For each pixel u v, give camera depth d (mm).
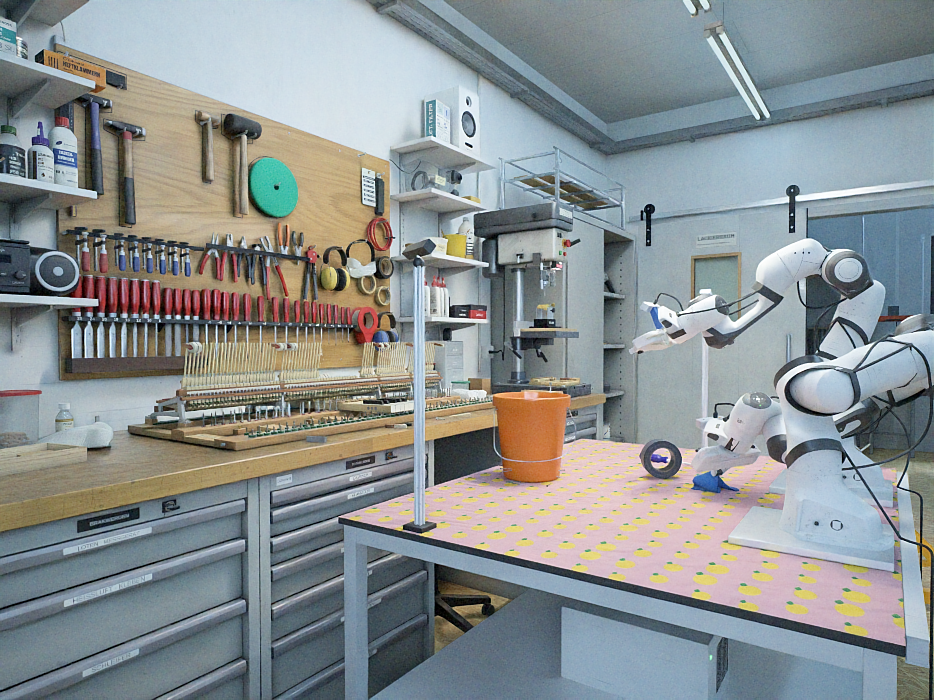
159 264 2056
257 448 1627
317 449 1658
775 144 4523
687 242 4834
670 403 4933
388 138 3007
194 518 1392
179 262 2113
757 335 4556
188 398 1818
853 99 4131
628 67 4182
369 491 1857
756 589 1126
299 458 1608
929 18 3555
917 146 4042
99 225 1900
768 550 1336
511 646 1907
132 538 1279
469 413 2307
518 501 1751
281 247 2440
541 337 3116
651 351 5013
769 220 4496
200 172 2174
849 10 3467
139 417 2026
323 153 2640
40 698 1164
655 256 4981
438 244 2994
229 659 1497
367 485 1855
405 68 3105
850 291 1761
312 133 2592
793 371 1425
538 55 4003
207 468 1392
